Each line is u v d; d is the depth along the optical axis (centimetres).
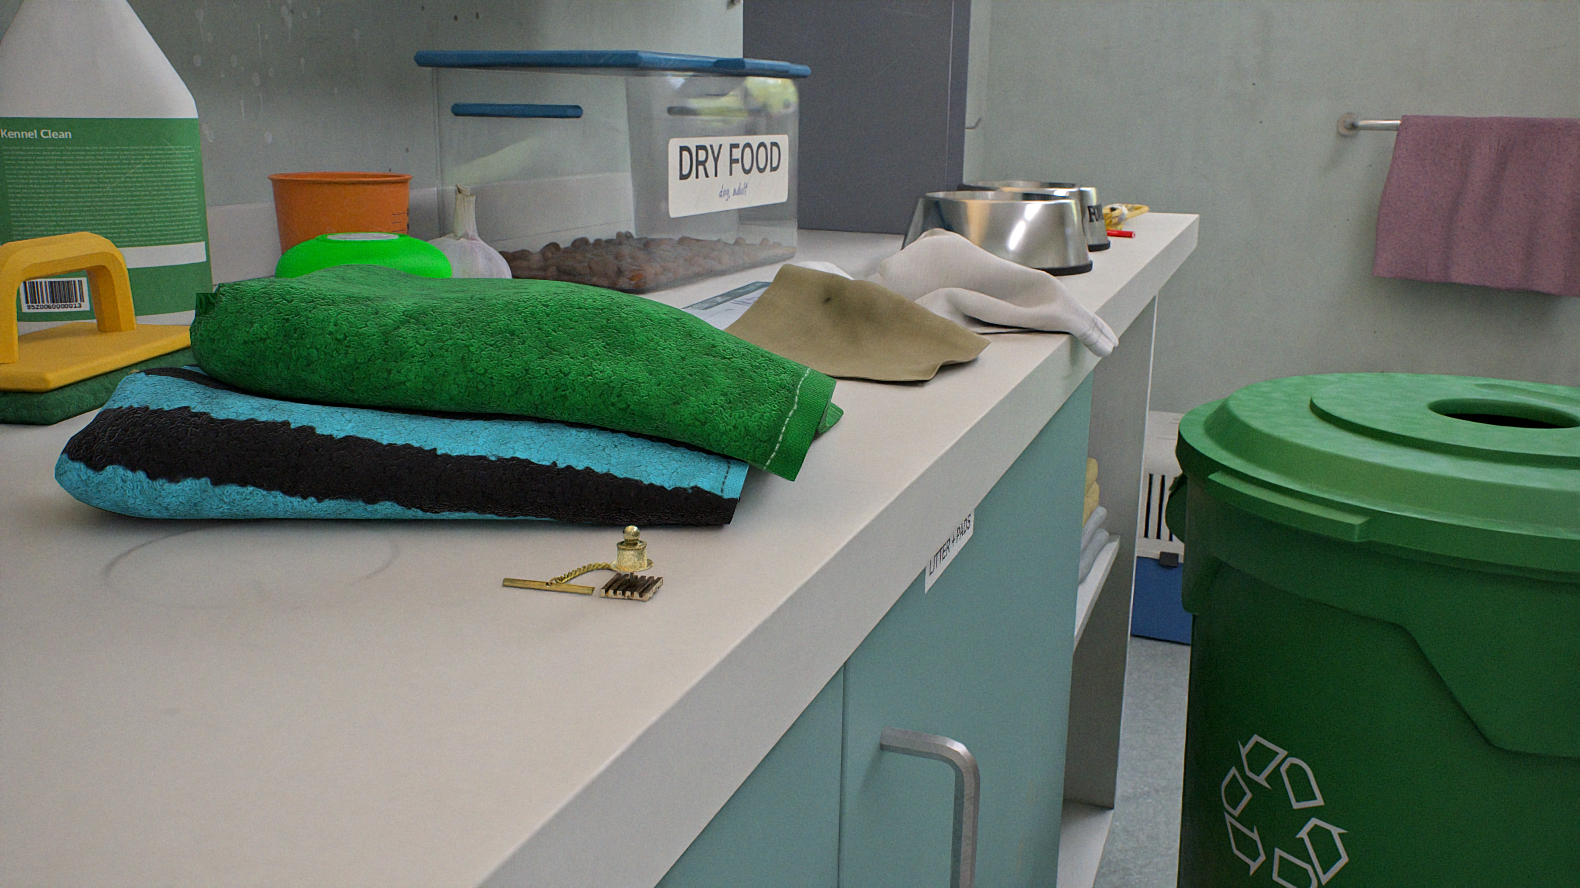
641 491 38.6
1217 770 132.4
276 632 31.4
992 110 300.7
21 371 50.4
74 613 32.3
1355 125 268.7
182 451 37.6
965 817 52.2
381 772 24.9
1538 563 103.2
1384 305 281.4
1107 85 291.0
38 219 65.3
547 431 39.7
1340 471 114.4
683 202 90.1
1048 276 76.1
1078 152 296.2
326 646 30.6
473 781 24.6
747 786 39.0
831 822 47.5
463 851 22.3
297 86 96.0
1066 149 296.9
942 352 65.8
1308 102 278.0
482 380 39.5
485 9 116.7
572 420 39.9
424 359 39.5
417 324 40.1
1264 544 119.6
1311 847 121.8
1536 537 102.9
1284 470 118.5
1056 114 296.1
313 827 23.0
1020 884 92.4
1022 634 82.7
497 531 39.0
